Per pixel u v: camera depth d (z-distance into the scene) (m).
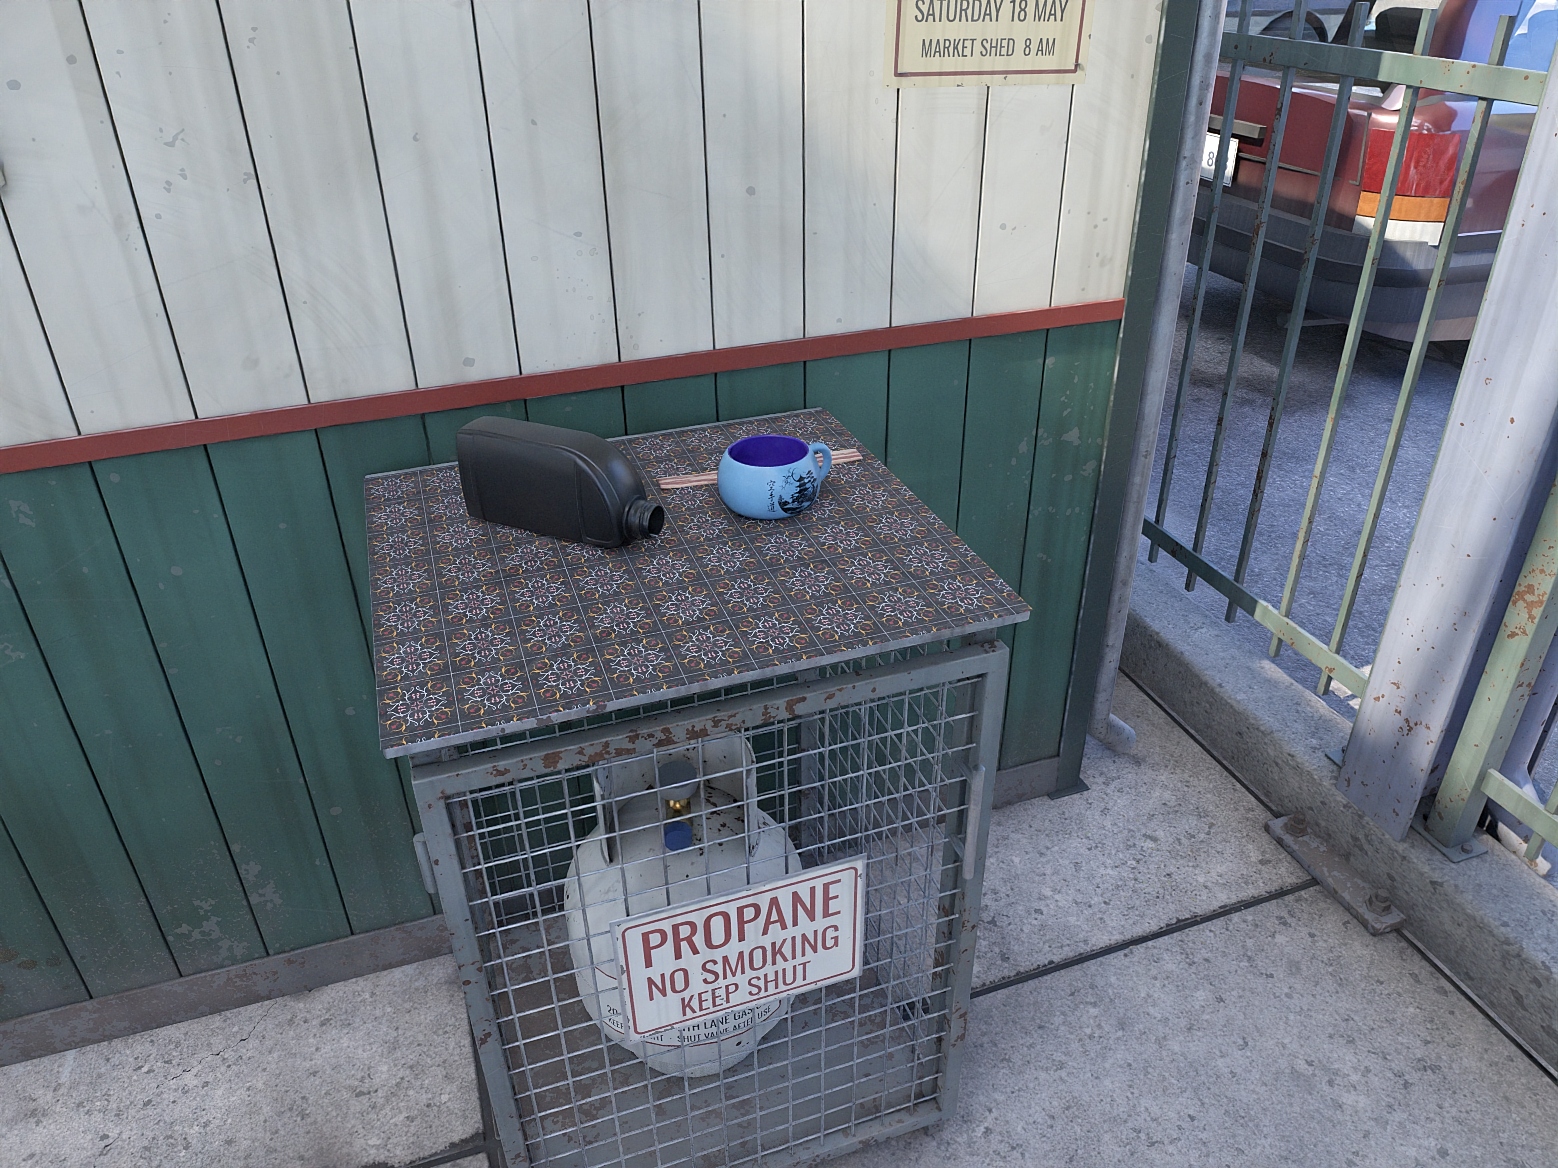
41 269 1.107
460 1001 1.646
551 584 1.063
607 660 0.952
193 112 1.087
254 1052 1.571
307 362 1.239
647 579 1.068
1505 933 1.557
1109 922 1.758
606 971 1.310
